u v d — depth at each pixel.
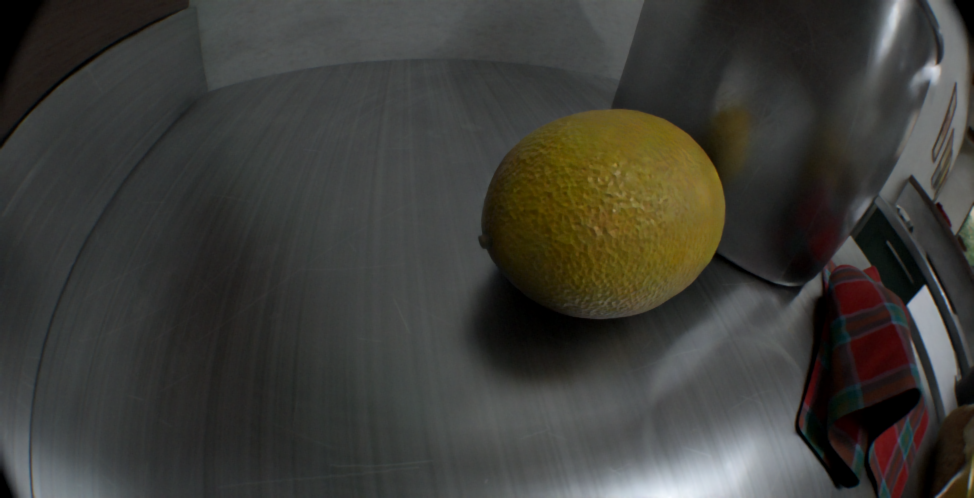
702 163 0.069
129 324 0.067
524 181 0.069
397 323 0.090
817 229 0.096
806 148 0.080
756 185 0.101
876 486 0.053
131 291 0.074
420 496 0.062
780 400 0.087
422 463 0.067
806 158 0.081
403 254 0.106
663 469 0.071
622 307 0.075
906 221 0.575
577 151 0.065
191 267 0.088
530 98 0.211
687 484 0.068
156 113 0.133
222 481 0.052
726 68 0.088
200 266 0.089
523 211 0.069
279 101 0.178
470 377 0.083
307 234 0.106
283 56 0.222
